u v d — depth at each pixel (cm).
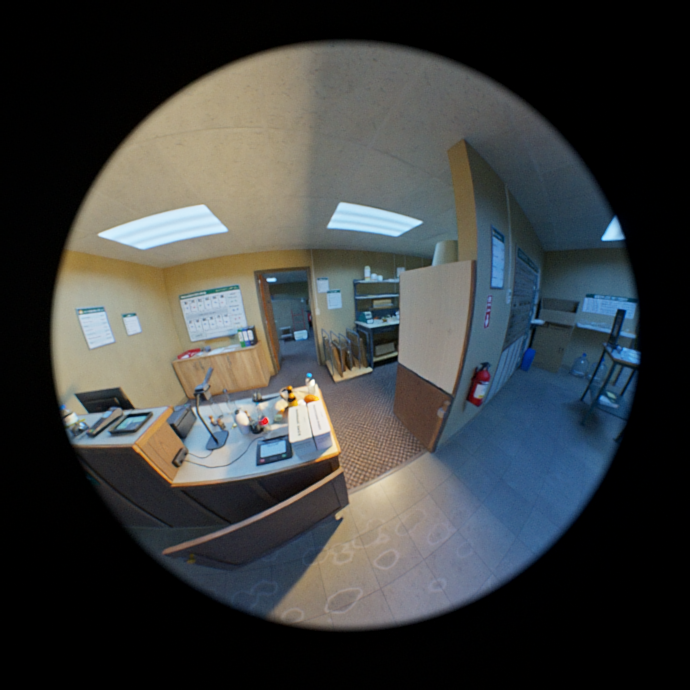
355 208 127.2
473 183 49.3
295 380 254.0
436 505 66.5
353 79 21.2
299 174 75.0
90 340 54.2
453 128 36.5
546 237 115.1
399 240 224.7
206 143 34.2
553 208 62.5
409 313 117.6
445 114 30.5
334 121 40.0
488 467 79.3
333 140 51.2
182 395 176.7
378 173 78.8
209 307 203.9
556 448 63.7
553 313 151.4
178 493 34.3
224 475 43.1
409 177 80.5
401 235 202.1
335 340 296.4
